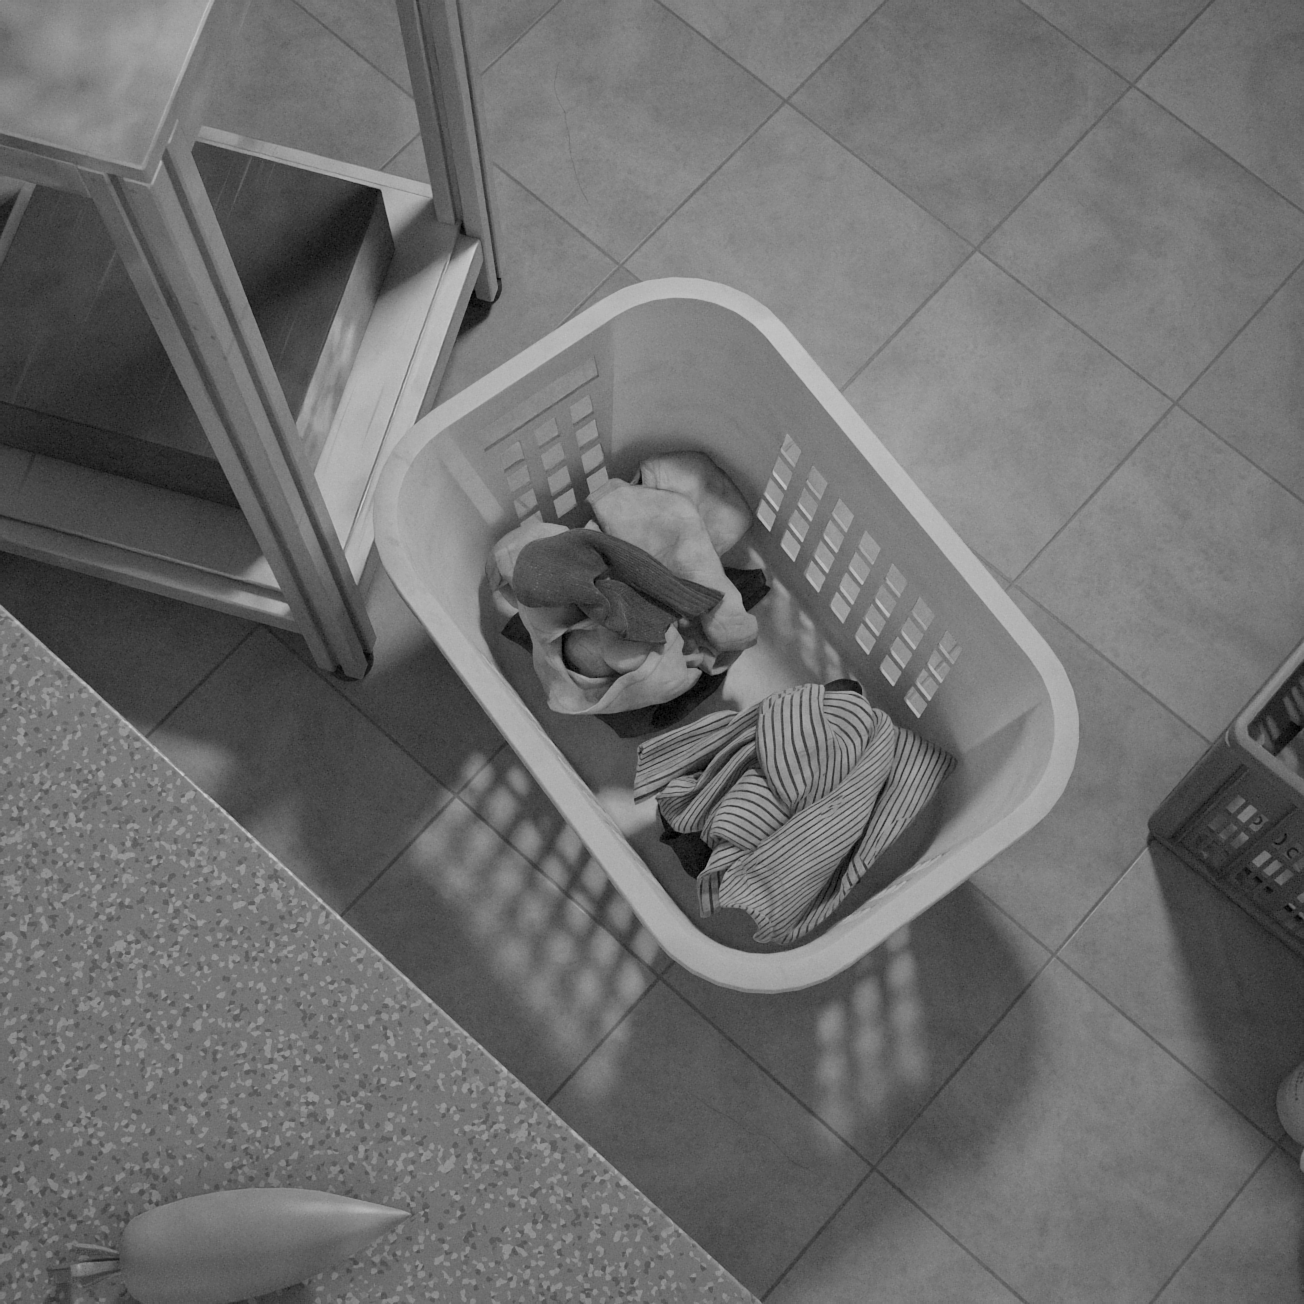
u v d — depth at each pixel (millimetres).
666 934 1575
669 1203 1772
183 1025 916
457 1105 907
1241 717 1585
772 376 1743
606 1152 1783
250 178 1766
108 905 931
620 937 1836
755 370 1760
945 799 1844
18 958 924
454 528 1789
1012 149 2062
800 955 1615
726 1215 1769
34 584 1926
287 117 2067
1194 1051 1812
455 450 1723
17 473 1796
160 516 1786
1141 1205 1774
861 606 1831
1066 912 1846
